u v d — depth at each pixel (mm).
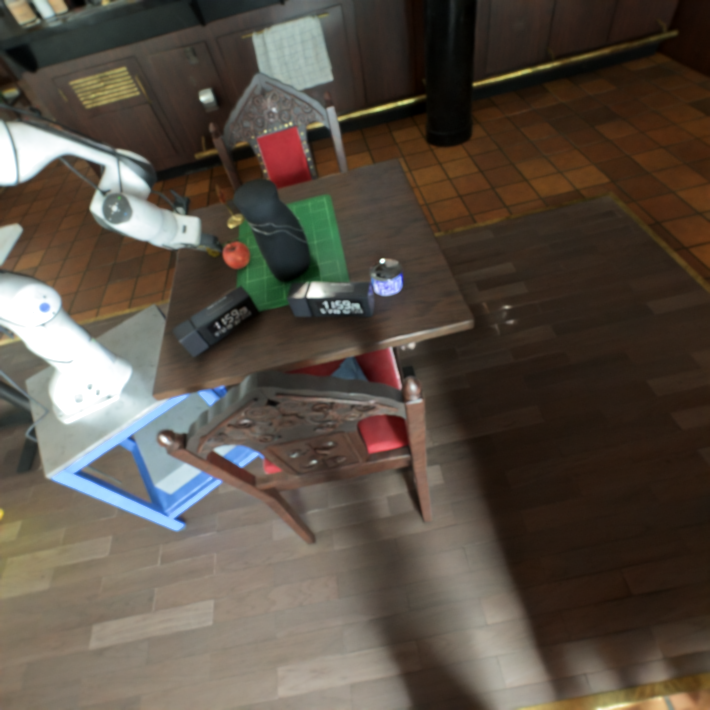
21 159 730
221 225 1275
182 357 961
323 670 1153
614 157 2349
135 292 2376
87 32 2375
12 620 1386
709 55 2648
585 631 1104
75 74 2523
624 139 2438
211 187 2978
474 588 1208
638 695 1013
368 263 1044
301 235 996
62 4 2215
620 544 1209
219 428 604
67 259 2733
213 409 586
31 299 800
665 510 1241
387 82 2831
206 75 2627
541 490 1338
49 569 1470
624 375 1528
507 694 1056
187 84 2650
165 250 2587
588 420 1450
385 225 1127
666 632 1074
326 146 3043
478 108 2992
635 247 1903
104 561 1451
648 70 2893
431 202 2392
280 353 914
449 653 1127
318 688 1131
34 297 804
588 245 1963
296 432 679
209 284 1108
